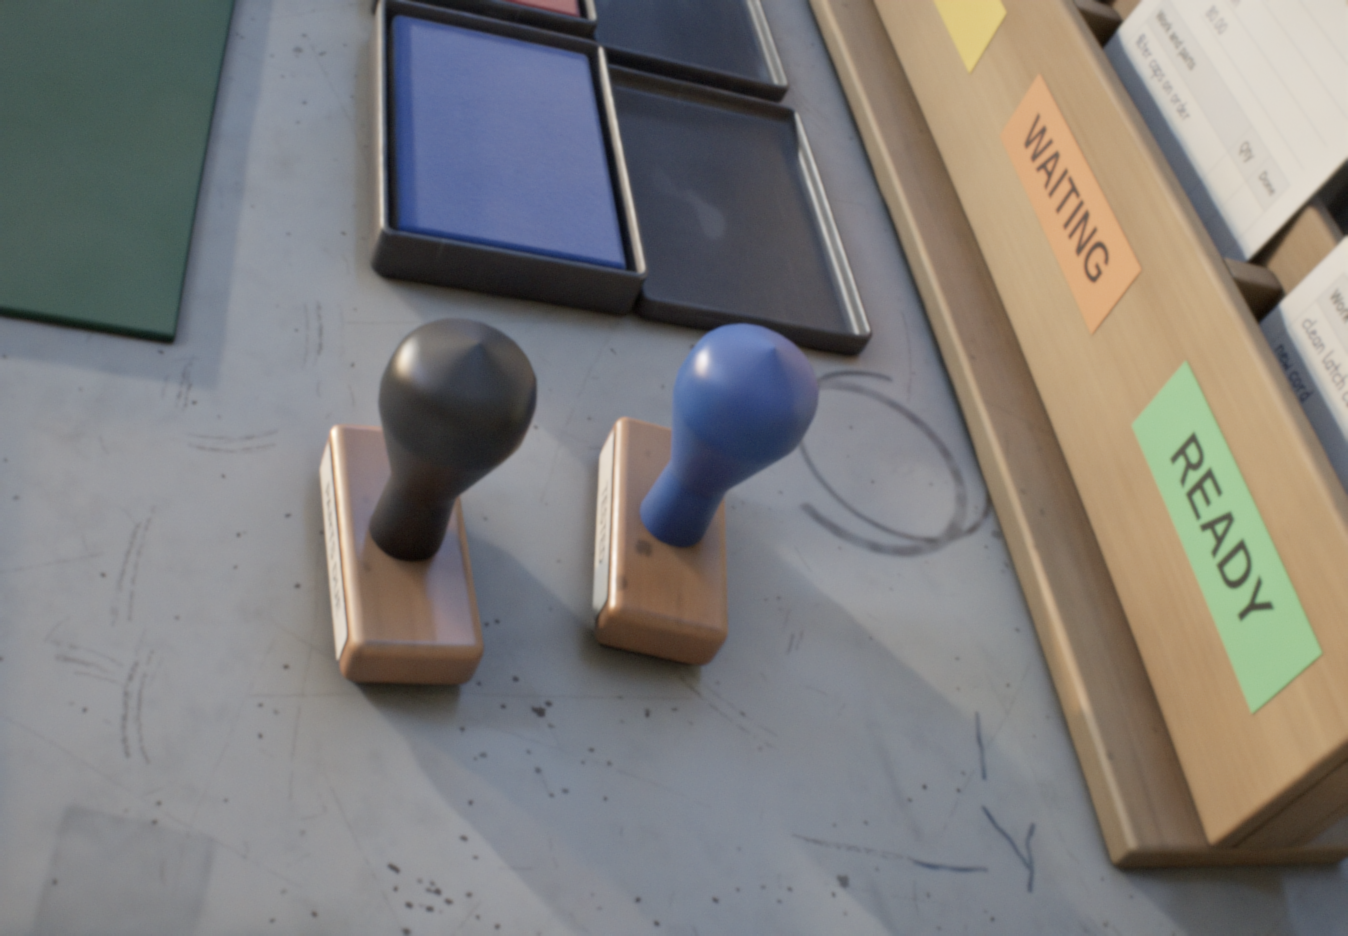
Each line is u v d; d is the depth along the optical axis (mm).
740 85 494
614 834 300
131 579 297
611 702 321
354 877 273
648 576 325
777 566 364
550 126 425
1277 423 338
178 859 262
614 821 302
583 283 390
